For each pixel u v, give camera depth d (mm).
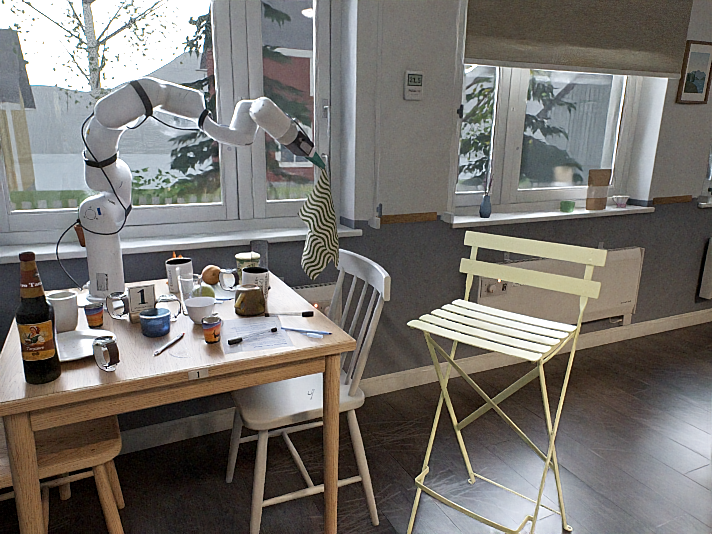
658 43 2867
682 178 3277
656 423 2415
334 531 1519
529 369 2928
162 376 1164
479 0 2334
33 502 1138
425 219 2508
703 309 3692
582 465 2097
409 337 2637
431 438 1657
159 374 1166
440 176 2502
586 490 1953
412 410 2475
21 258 1059
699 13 3008
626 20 2733
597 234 3065
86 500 1867
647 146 3161
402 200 2440
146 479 1975
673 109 3100
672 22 2877
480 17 2355
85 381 1130
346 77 2285
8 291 1833
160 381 1165
